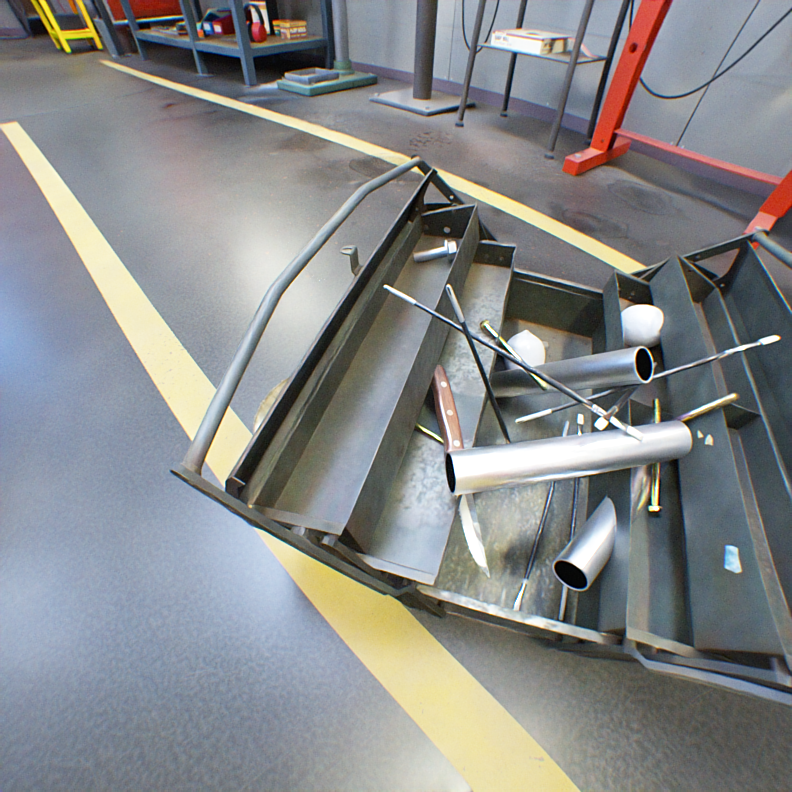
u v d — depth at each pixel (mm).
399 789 318
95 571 441
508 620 374
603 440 349
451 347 547
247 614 421
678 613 328
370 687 375
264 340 697
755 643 235
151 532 478
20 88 2256
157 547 466
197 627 409
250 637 405
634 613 326
